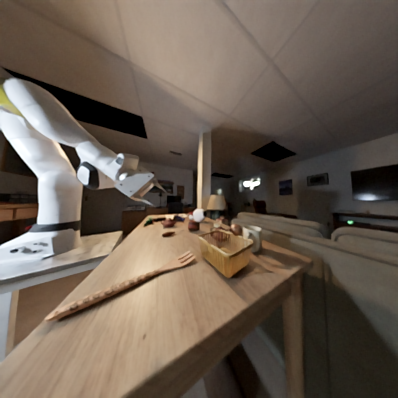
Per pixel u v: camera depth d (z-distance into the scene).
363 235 0.335
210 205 1.327
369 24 0.669
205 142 1.585
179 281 0.242
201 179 1.521
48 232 0.394
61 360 0.119
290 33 0.709
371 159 1.910
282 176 3.338
